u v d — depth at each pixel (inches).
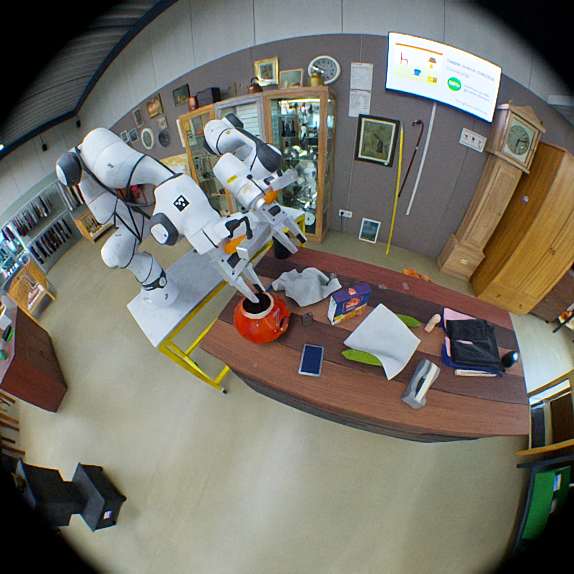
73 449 24.78
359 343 23.52
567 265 28.49
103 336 58.63
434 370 17.58
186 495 28.21
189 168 96.49
